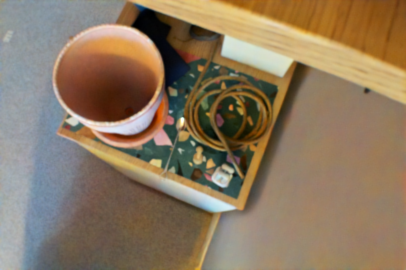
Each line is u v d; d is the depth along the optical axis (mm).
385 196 215
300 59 164
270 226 485
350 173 286
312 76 617
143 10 710
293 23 146
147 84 628
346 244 242
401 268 169
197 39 728
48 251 1443
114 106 681
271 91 702
